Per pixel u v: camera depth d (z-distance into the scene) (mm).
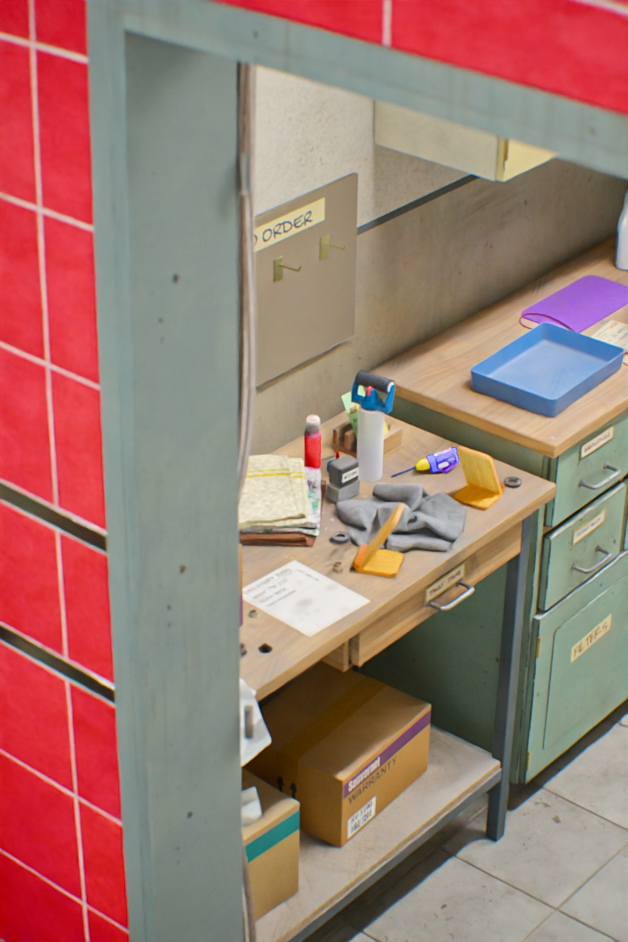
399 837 3914
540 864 4172
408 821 3956
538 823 4286
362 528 3666
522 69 1824
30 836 2925
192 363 2426
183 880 2802
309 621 3415
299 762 3848
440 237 4123
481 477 3741
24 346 2470
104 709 2665
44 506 2573
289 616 3427
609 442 4017
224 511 2580
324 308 3866
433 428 4021
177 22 2076
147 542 2477
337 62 1957
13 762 2872
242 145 2382
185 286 2366
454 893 4094
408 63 1900
